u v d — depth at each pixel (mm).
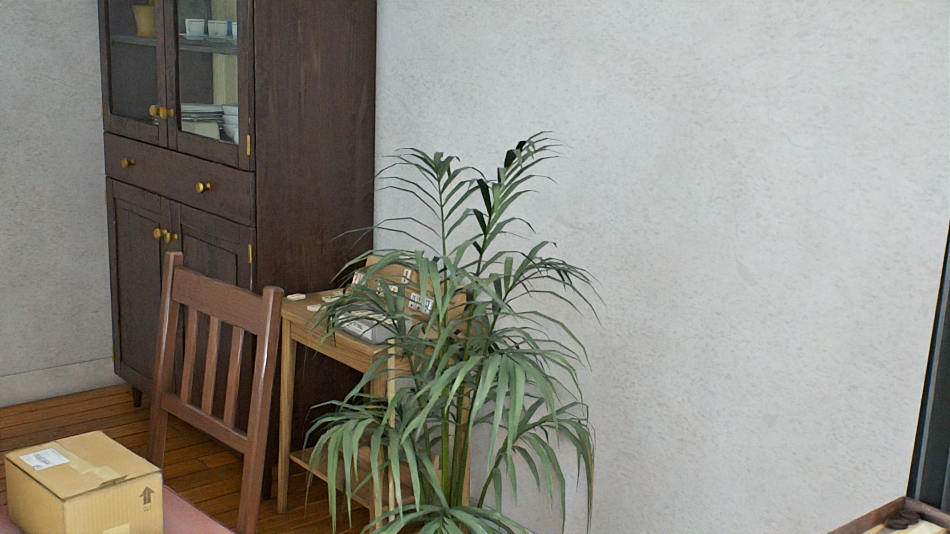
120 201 3589
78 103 3750
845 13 1951
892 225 1933
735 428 2257
